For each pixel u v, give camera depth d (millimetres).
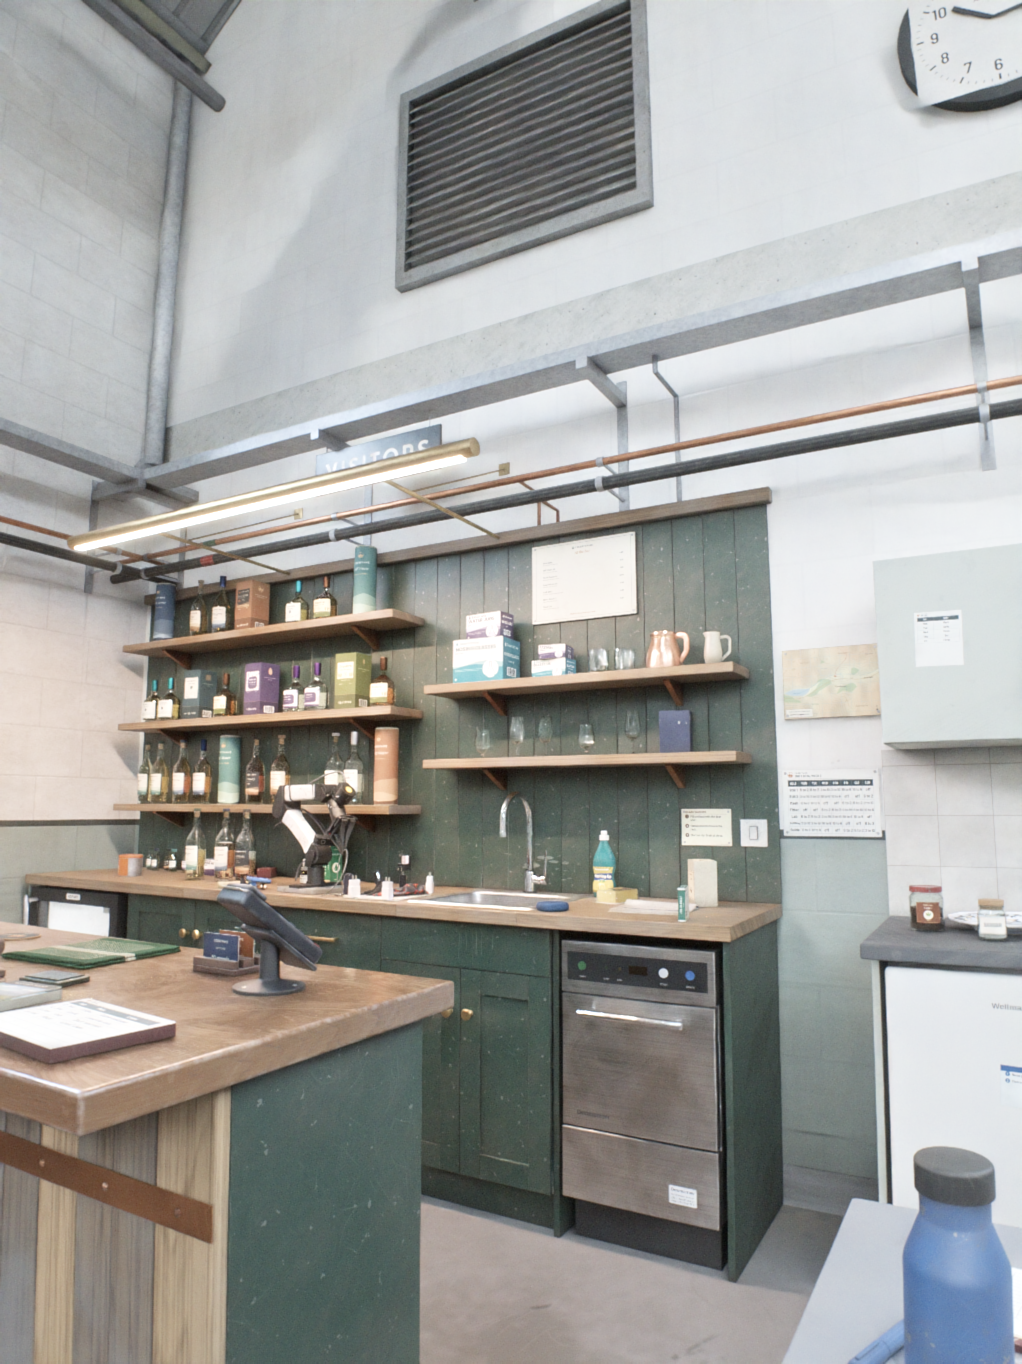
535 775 3276
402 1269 1313
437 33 4019
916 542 2727
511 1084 2590
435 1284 2222
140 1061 967
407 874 3508
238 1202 1053
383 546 3795
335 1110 1214
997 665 2292
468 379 3240
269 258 4401
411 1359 1315
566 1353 1930
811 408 2942
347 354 4043
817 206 3011
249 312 4424
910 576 2426
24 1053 979
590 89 3547
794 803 2814
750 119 3176
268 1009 1225
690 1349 1940
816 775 2790
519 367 3133
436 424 3379
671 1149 2327
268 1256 1087
